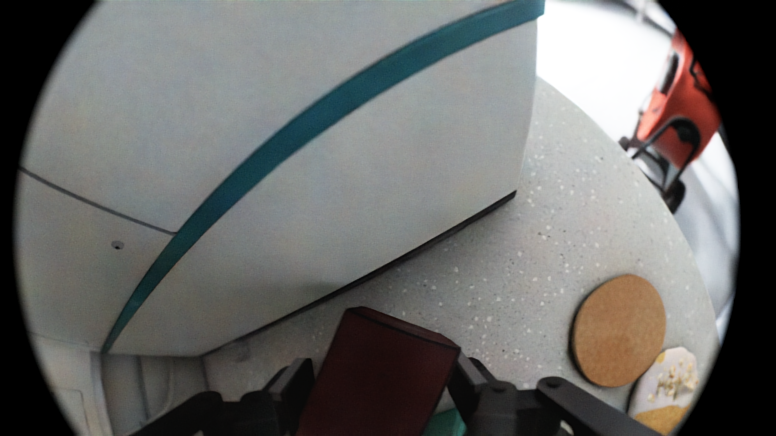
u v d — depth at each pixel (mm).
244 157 61
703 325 66
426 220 143
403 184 102
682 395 53
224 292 125
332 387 83
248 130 55
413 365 83
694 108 260
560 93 182
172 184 56
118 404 135
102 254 58
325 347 207
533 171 177
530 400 58
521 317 151
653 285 107
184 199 62
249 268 113
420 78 60
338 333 90
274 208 84
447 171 106
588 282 135
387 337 88
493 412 52
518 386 135
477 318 164
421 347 86
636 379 88
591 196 149
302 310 211
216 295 124
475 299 169
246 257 104
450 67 59
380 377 83
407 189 107
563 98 179
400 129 75
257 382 227
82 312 75
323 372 85
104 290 73
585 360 113
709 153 469
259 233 93
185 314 130
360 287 212
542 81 194
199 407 53
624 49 856
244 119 51
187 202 64
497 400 57
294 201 86
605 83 905
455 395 88
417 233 155
